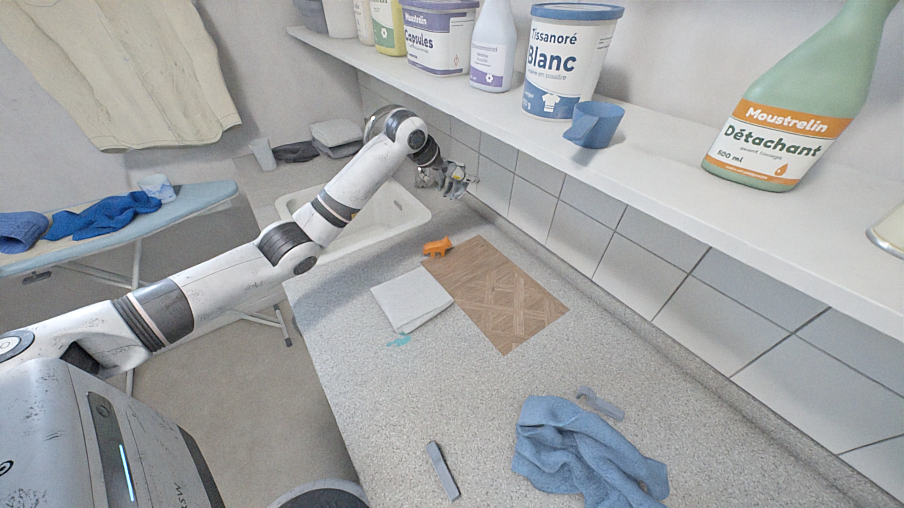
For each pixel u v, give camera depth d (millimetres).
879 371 398
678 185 319
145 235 1012
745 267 474
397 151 543
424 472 497
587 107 397
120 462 279
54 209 1101
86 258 1233
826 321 421
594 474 474
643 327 662
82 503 224
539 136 411
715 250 498
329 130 1253
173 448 377
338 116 1468
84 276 1076
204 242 1450
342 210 554
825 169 345
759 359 507
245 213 1481
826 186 318
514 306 740
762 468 502
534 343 668
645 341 672
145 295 423
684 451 519
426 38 598
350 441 530
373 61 736
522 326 698
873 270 230
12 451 236
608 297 708
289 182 1165
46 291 1221
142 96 984
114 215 1025
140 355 423
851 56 240
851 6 233
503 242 912
